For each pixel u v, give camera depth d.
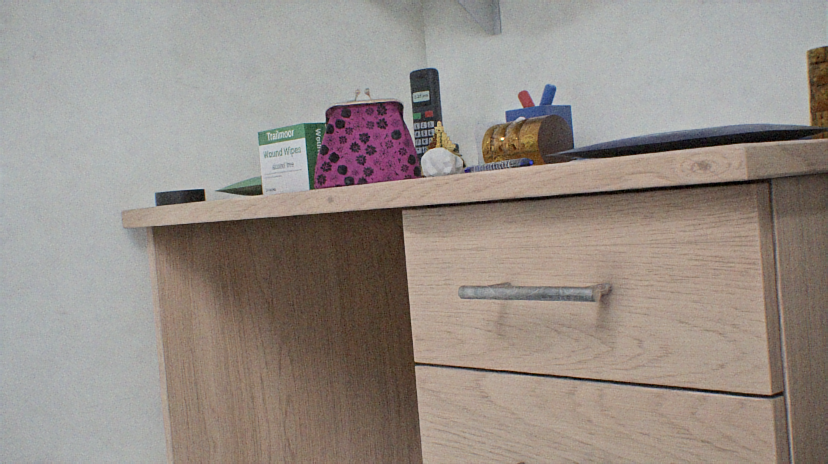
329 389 1.641
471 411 1.003
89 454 1.437
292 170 1.213
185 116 1.545
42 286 1.403
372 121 1.136
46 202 1.410
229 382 1.529
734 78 1.401
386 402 1.713
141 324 1.491
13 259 1.380
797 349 0.786
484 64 1.744
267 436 1.567
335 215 1.659
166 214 1.361
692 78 1.449
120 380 1.468
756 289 0.766
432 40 1.834
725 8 1.403
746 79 1.388
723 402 0.794
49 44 1.419
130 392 1.477
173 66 1.535
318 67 1.700
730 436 0.792
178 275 1.482
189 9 1.555
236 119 1.600
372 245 1.704
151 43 1.514
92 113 1.454
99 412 1.448
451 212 1.001
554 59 1.631
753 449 0.779
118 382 1.467
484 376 0.986
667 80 1.480
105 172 1.464
